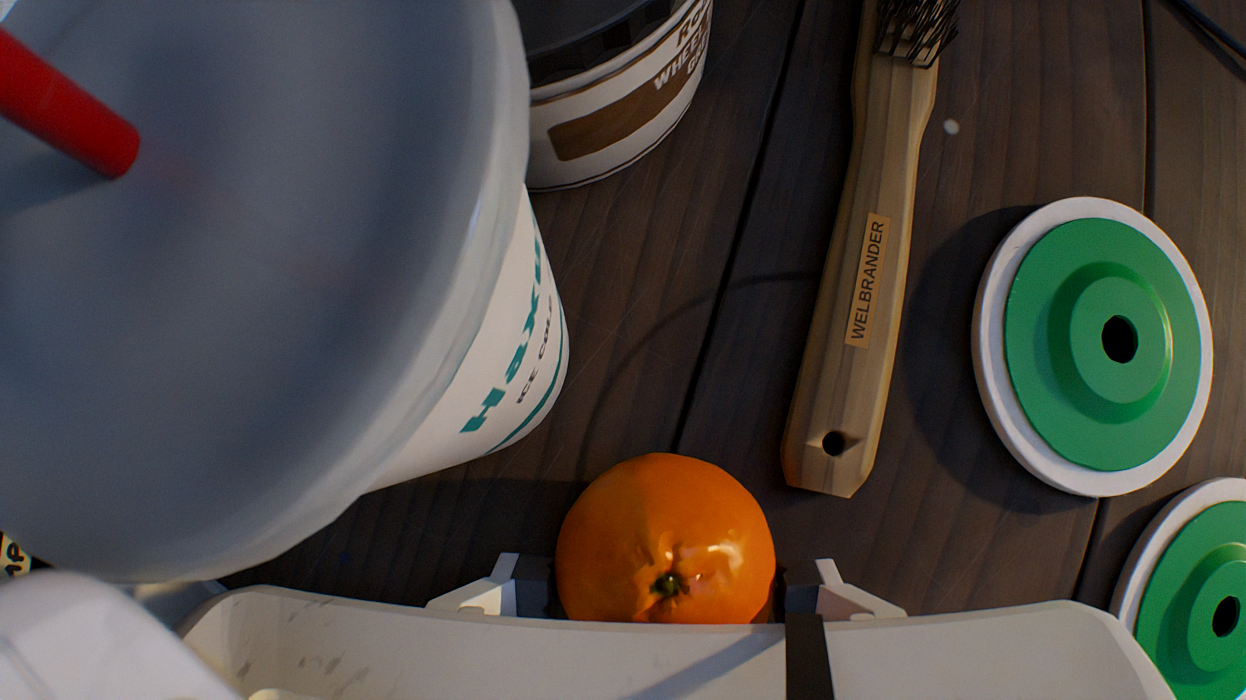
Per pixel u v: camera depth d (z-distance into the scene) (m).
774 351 0.223
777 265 0.228
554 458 0.221
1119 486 0.200
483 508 0.220
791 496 0.215
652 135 0.222
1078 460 0.200
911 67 0.221
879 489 0.214
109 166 0.066
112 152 0.065
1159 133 0.229
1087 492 0.200
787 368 0.222
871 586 0.209
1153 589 0.190
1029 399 0.205
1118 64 0.234
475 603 0.165
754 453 0.218
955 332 0.221
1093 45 0.236
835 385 0.205
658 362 0.224
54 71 0.053
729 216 0.231
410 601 0.215
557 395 0.222
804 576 0.179
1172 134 0.228
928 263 0.225
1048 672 0.114
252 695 0.107
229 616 0.128
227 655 0.116
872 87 0.221
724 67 0.241
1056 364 0.205
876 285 0.209
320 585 0.217
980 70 0.236
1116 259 0.211
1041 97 0.233
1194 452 0.207
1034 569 0.205
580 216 0.234
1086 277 0.208
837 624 0.141
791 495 0.215
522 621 0.142
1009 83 0.235
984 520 0.210
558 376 0.203
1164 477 0.207
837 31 0.241
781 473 0.216
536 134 0.187
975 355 0.214
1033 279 0.211
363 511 0.221
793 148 0.234
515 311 0.112
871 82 0.221
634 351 0.225
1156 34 0.236
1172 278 0.208
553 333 0.169
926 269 0.225
